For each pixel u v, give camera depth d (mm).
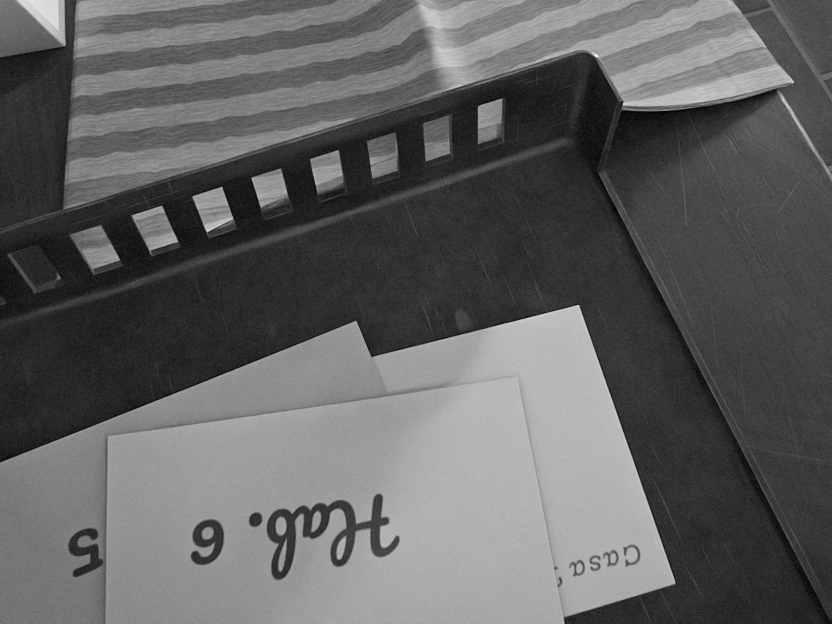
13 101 503
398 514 391
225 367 426
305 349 428
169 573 378
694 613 375
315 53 517
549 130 478
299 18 530
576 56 441
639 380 425
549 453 407
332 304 442
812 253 461
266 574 379
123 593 374
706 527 392
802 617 375
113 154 484
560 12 533
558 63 440
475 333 434
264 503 393
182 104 500
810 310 446
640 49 520
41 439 409
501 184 475
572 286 448
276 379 421
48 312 438
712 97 498
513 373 425
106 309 440
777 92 510
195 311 440
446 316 440
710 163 487
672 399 420
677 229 468
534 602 374
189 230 434
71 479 398
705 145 492
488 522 390
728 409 410
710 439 411
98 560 382
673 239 465
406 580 378
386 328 436
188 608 372
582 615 375
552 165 481
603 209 468
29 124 496
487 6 535
